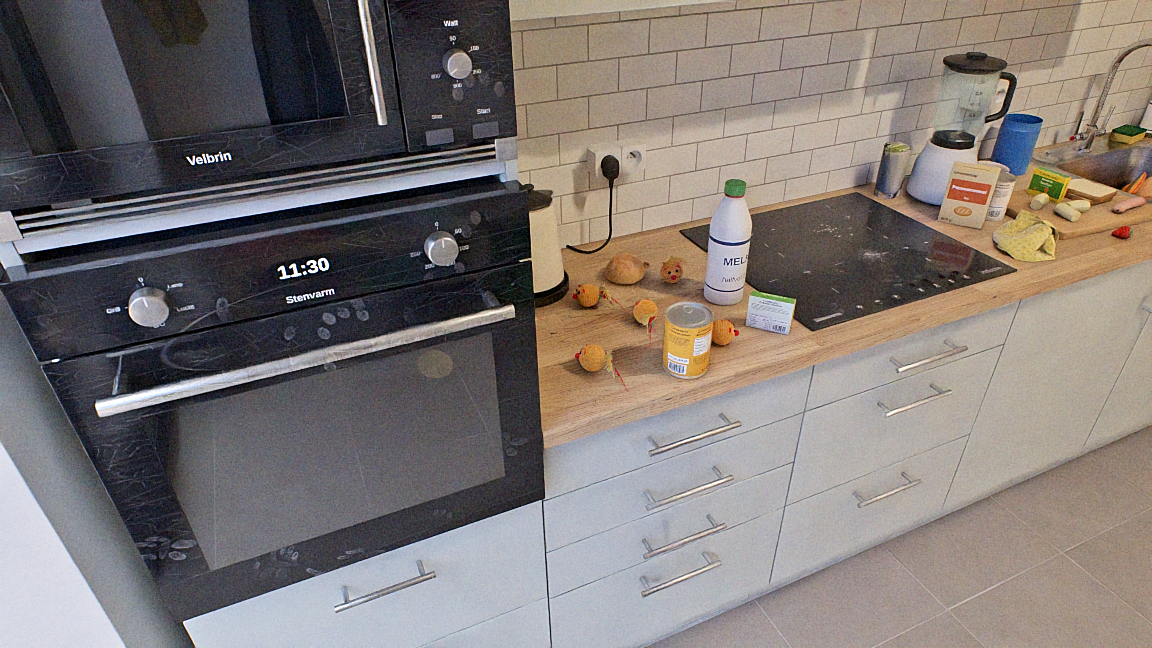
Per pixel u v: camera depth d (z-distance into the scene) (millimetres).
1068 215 1786
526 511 1285
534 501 1244
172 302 820
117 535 1149
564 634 1534
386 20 809
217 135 779
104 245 831
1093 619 1876
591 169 1641
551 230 1469
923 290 1536
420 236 907
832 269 1626
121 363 830
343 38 783
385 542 1145
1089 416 2111
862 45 1822
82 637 1027
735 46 1669
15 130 703
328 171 855
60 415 1041
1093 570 2006
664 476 1406
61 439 1023
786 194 1968
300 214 899
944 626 1864
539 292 1504
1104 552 2058
